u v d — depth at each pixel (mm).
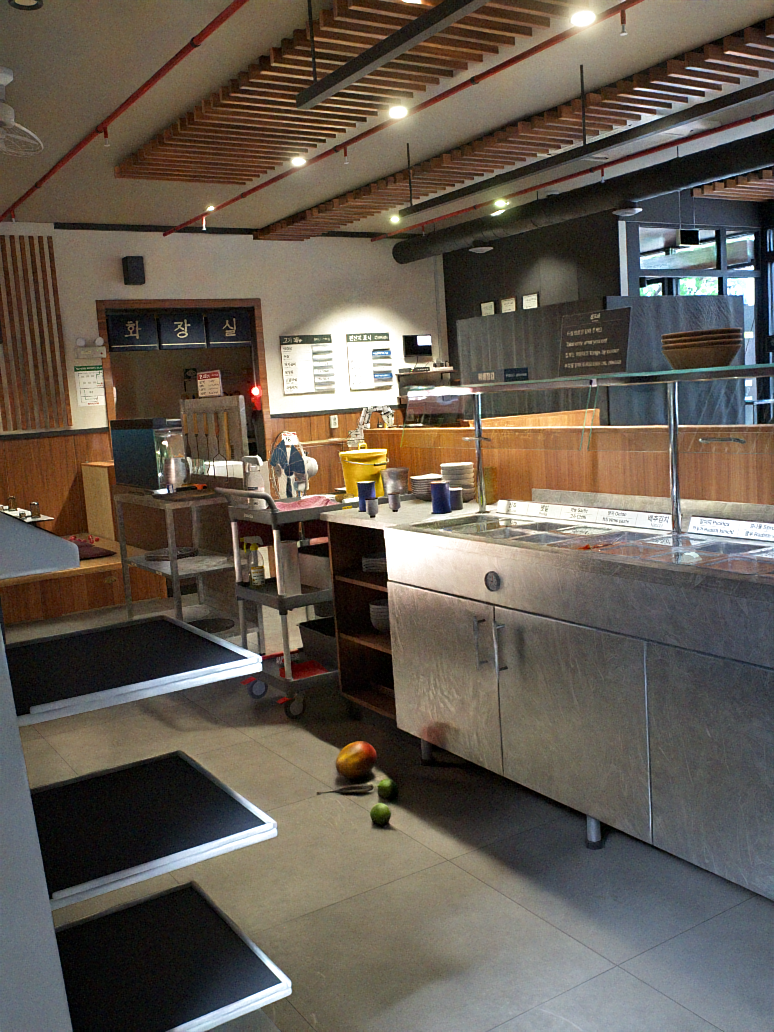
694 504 3119
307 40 4180
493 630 2887
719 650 2256
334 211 7958
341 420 9777
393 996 2182
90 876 1386
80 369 8380
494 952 2324
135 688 1367
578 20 4369
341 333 9709
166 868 1410
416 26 3162
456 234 9037
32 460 8224
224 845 1459
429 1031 2055
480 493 3600
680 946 2297
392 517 3679
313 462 4874
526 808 3097
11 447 8128
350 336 9751
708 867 2356
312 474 4875
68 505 8408
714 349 2531
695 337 2547
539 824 2979
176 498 4891
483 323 7077
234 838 1464
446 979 2231
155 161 5951
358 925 2484
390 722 3833
